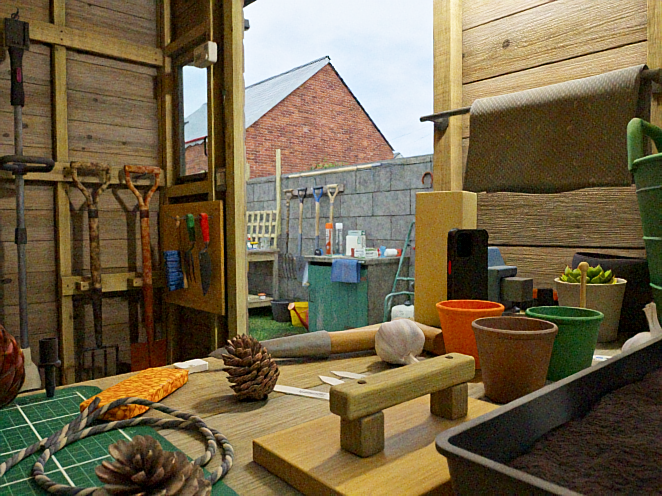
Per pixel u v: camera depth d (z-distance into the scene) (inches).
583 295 24.55
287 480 11.95
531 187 35.05
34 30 72.02
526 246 40.60
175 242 82.73
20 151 67.77
